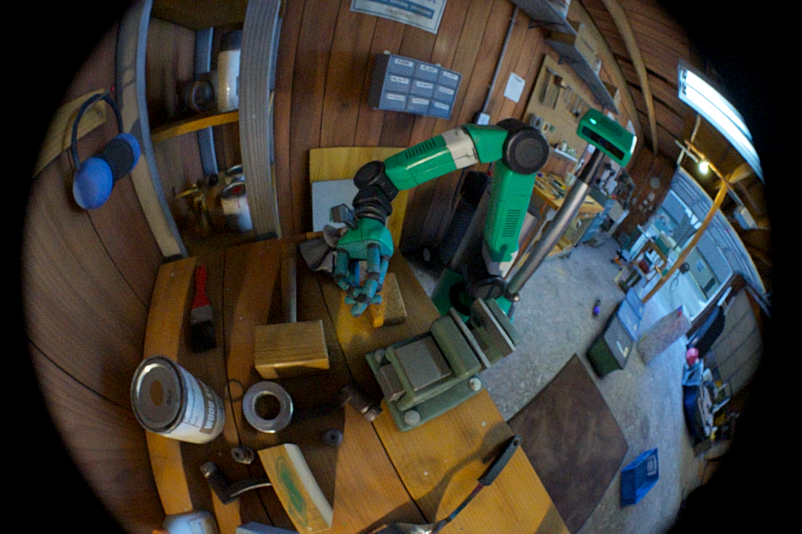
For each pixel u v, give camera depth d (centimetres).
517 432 109.8
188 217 59.0
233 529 12.1
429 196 164.1
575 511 61.5
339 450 27.3
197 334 31.4
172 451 16.7
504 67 100.0
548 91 119.7
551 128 145.7
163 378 16.9
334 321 42.7
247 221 58.6
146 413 12.7
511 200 43.5
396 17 63.5
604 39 77.7
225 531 11.1
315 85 79.3
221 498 14.0
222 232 58.0
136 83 12.3
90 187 8.9
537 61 98.8
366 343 41.0
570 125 156.3
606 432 105.1
